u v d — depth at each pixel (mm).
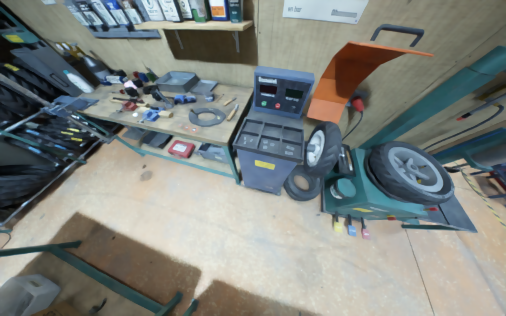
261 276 973
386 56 489
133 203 1290
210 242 1109
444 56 541
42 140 1142
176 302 836
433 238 1097
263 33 687
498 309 811
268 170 866
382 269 980
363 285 926
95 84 1505
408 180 626
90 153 1670
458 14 433
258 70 643
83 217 1193
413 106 710
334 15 548
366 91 792
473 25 442
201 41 803
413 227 1064
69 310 689
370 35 568
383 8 485
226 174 1296
